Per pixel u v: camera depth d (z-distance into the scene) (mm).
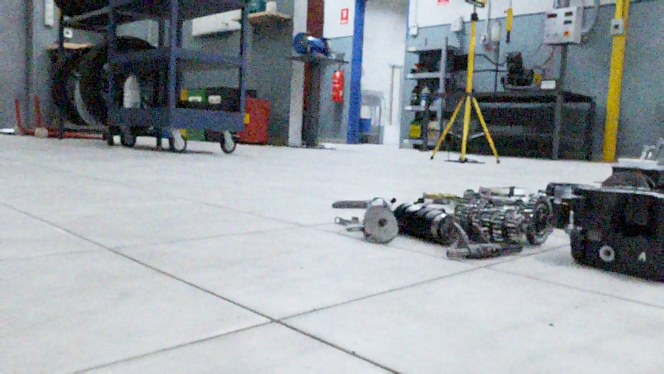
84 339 361
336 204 1051
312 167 2270
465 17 6473
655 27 5084
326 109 8147
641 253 611
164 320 404
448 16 6636
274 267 577
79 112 3629
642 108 5179
